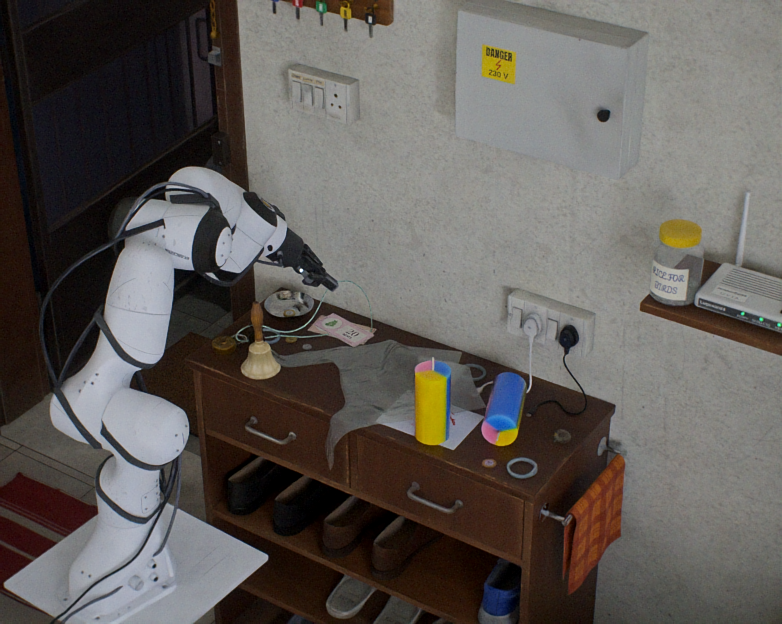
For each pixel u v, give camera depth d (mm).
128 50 4467
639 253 2907
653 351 2992
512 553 2983
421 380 2924
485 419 2969
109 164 4536
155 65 4611
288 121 3260
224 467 3466
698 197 2780
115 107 4491
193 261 2626
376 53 3045
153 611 2722
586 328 3012
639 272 2926
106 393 2605
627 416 3101
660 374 3007
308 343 3300
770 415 2905
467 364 3216
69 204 4417
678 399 3010
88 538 2754
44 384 4579
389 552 3234
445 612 3185
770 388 2877
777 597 3093
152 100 4643
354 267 3344
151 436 2558
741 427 2955
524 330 3073
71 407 2613
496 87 2814
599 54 2662
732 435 2975
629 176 2842
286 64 3191
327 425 3119
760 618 3143
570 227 2970
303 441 3183
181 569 2813
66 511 4142
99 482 2670
